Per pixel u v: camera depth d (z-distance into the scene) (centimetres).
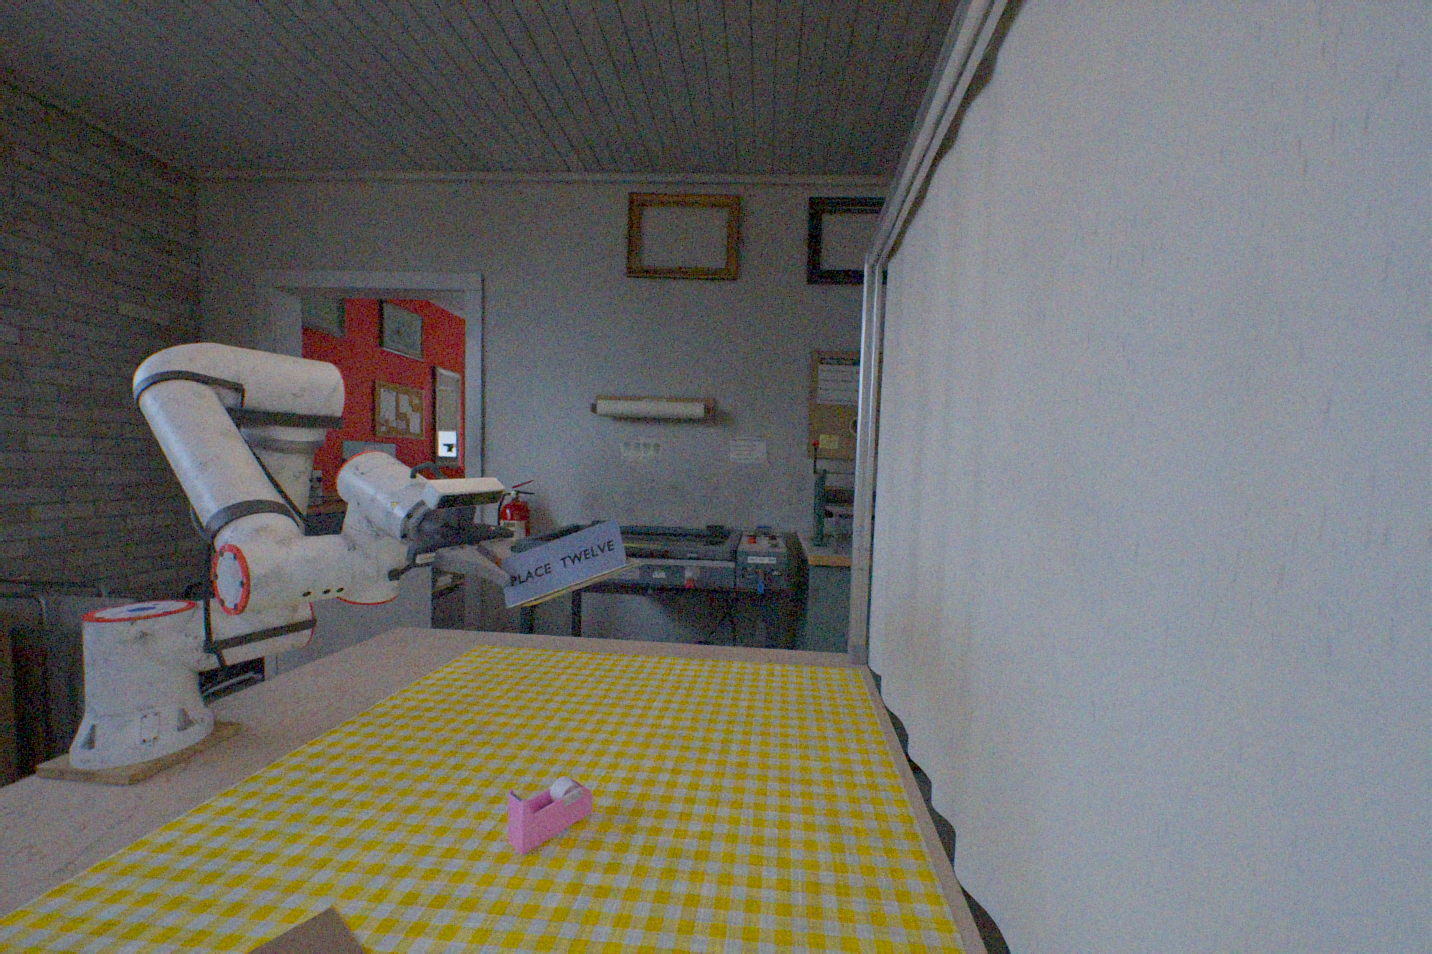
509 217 279.0
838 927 54.8
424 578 234.0
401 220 281.5
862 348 130.4
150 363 70.3
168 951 49.7
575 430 283.9
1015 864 52.1
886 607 111.3
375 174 277.7
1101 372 38.6
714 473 282.1
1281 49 25.8
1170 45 33.6
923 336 91.7
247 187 284.0
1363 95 21.1
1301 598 22.7
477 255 280.8
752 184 272.4
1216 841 28.0
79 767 74.8
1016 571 53.7
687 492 283.3
